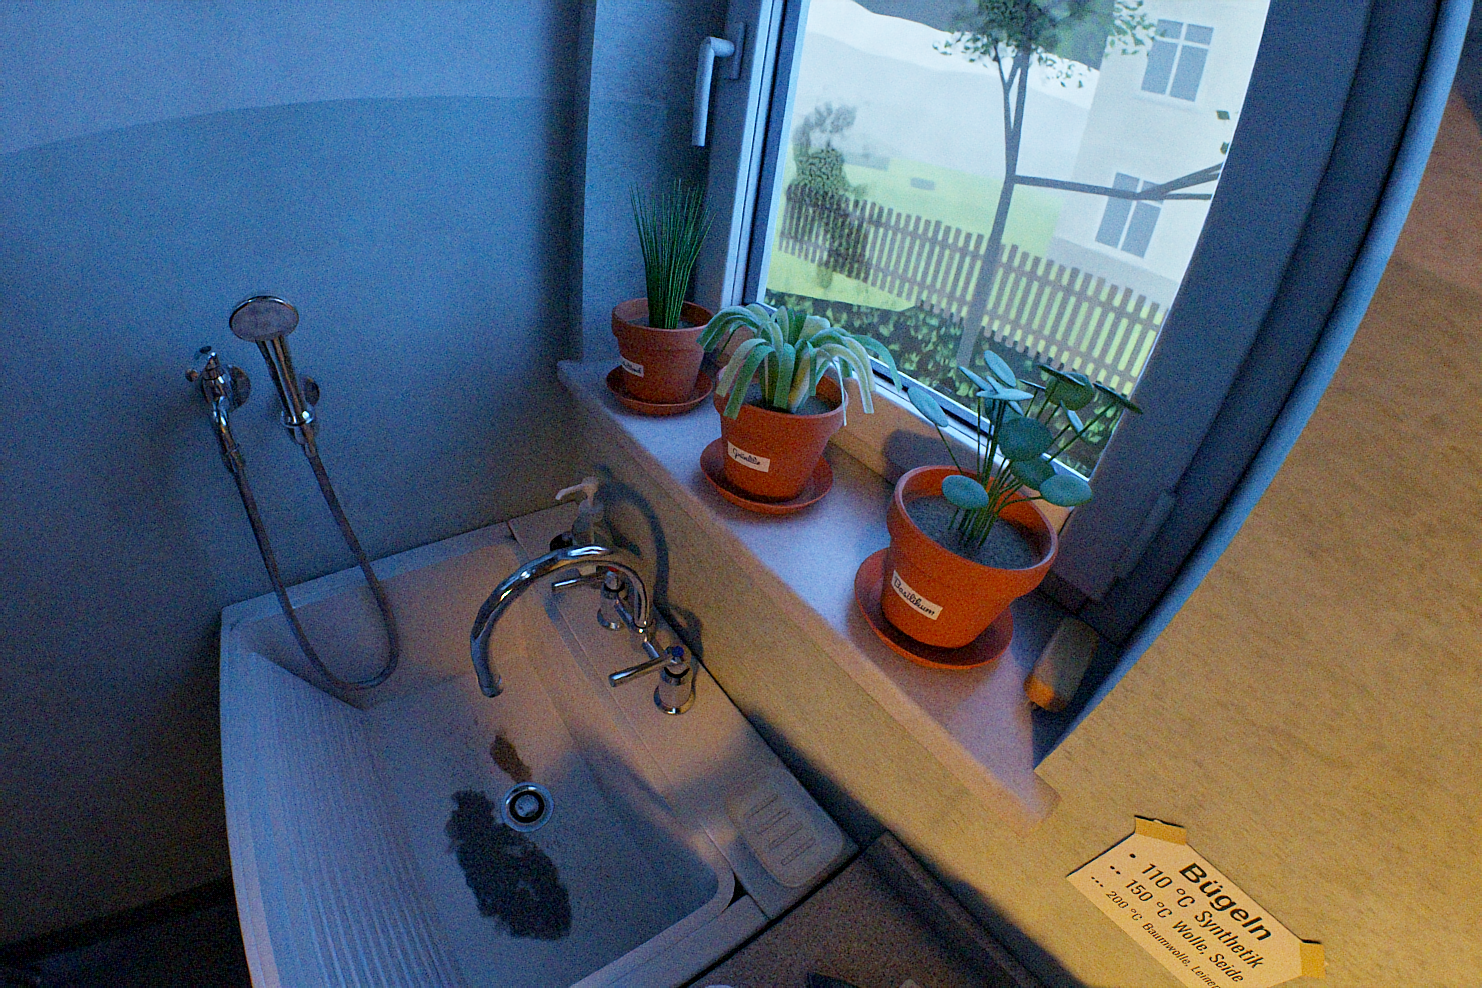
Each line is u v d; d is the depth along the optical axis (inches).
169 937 27.16
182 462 19.48
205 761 26.49
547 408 31.68
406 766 28.35
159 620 21.36
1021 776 12.29
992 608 13.78
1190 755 8.93
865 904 17.05
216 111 14.08
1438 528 4.91
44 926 19.67
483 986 19.45
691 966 15.23
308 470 24.10
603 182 24.48
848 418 23.05
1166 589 14.97
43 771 18.14
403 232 21.65
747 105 22.51
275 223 17.86
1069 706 14.25
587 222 25.16
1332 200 8.52
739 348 16.85
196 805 27.14
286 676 24.48
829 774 20.35
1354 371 5.66
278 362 17.22
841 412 18.76
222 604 23.69
